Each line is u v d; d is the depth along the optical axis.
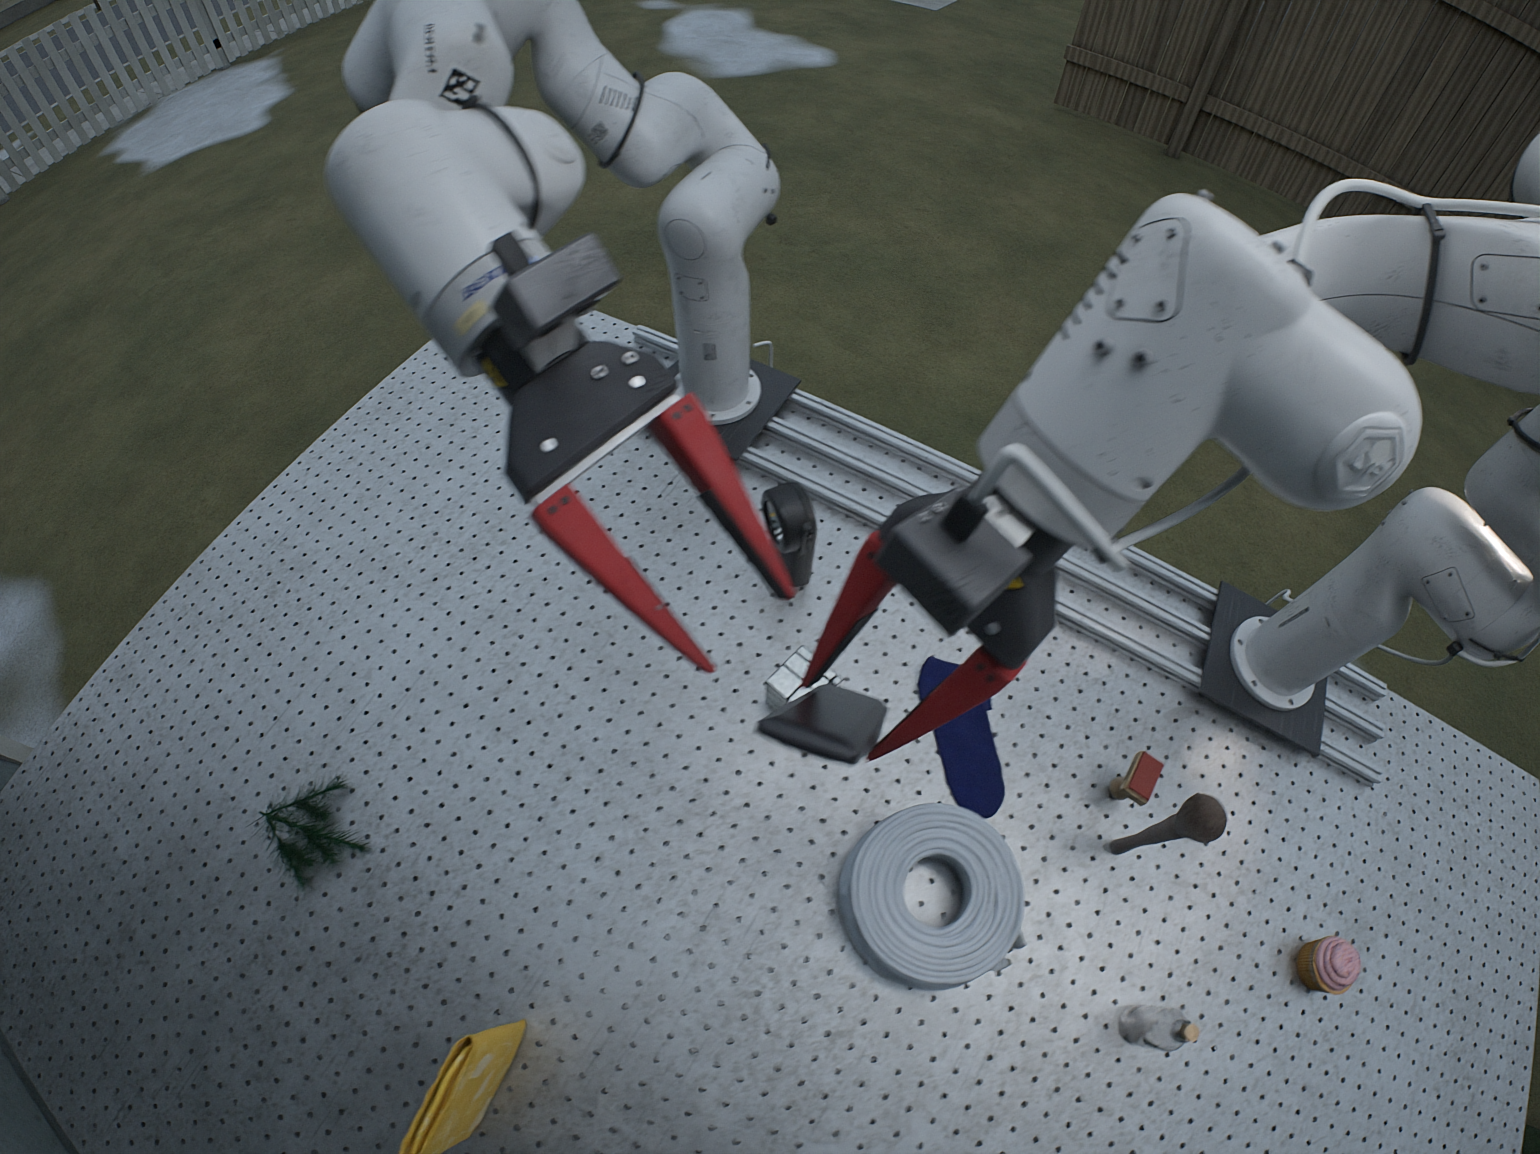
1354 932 0.579
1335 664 0.606
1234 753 0.687
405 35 0.350
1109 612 0.776
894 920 0.545
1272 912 0.594
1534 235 0.187
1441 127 2.591
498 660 0.711
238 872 0.568
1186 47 3.097
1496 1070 0.485
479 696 0.688
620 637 0.732
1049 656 0.749
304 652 0.700
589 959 0.563
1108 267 0.223
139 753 0.618
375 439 0.870
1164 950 0.578
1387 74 2.579
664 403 0.340
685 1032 0.536
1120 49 3.305
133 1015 0.479
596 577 0.318
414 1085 0.490
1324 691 0.701
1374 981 0.550
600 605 0.752
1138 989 0.560
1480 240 0.207
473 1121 0.448
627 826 0.629
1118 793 0.646
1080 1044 0.535
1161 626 0.767
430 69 0.353
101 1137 0.412
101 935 0.512
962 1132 0.497
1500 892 0.590
